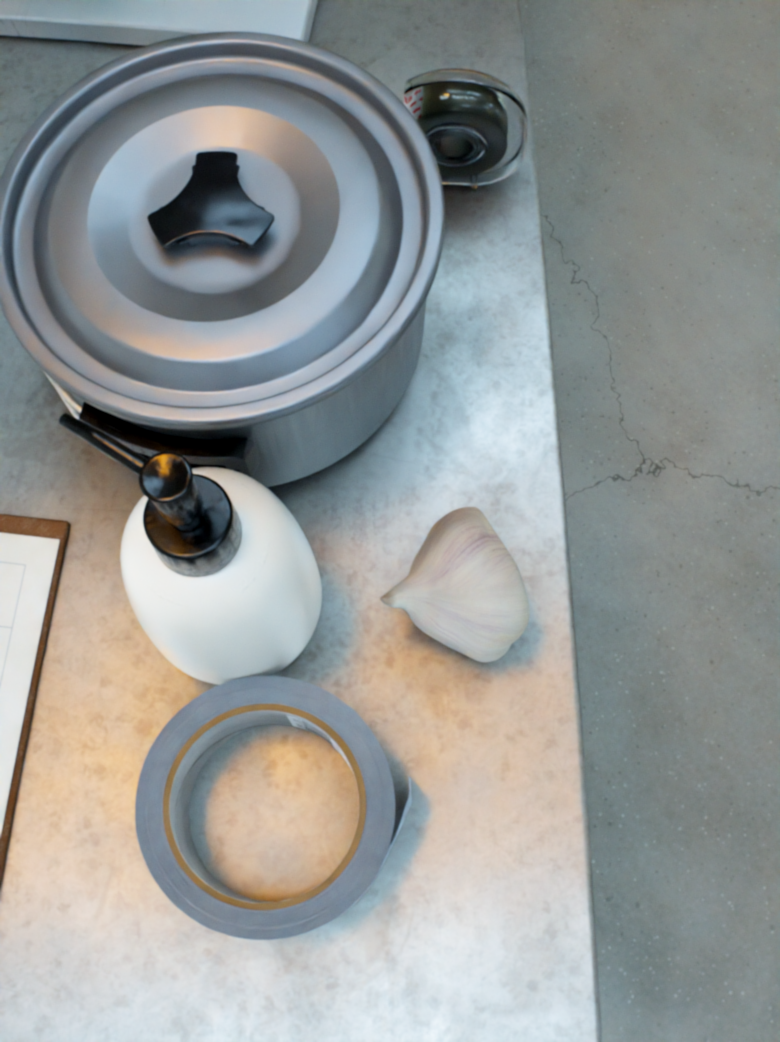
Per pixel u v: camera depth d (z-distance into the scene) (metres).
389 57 0.645
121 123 0.500
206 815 0.515
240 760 0.522
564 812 0.513
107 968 0.494
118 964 0.494
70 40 0.653
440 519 0.520
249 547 0.427
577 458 1.486
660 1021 1.269
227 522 0.404
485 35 0.650
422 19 0.654
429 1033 0.484
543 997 0.488
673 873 1.321
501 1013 0.486
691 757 1.363
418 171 0.499
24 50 0.652
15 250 0.492
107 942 0.497
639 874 1.322
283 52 0.515
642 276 1.569
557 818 0.512
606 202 1.607
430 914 0.500
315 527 0.557
